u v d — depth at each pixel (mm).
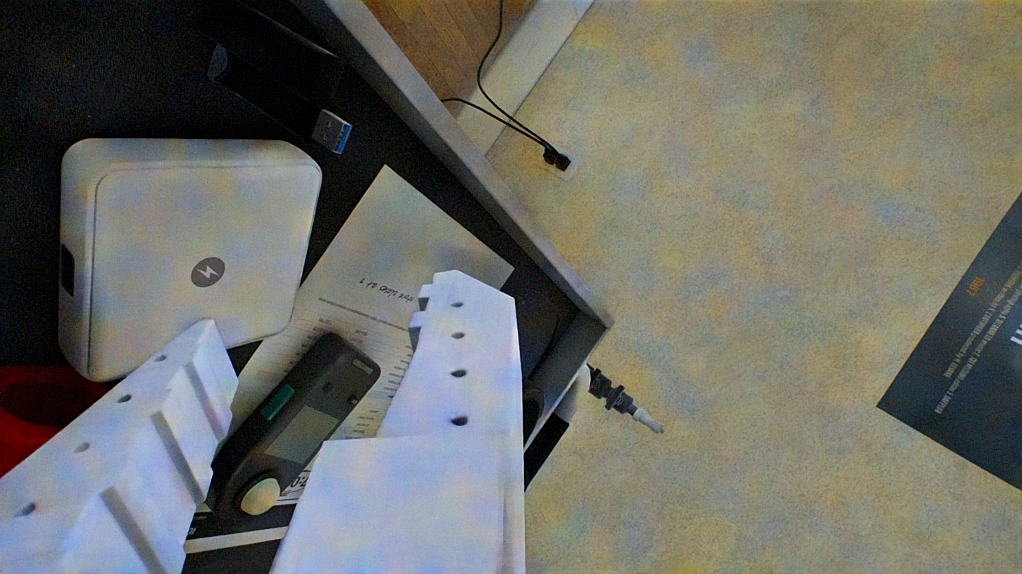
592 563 1347
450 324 96
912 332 1257
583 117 1651
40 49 208
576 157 1621
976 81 1344
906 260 1296
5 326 246
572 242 1565
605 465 1392
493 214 465
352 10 243
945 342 1232
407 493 54
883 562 1172
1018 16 1353
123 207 224
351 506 53
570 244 1565
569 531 1381
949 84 1360
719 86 1543
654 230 1500
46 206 234
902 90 1391
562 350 741
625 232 1523
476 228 469
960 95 1347
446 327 95
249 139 278
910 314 1267
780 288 1367
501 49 1779
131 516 76
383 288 420
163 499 86
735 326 1377
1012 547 1119
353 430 488
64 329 250
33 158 223
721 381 1356
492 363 85
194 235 253
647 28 1657
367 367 415
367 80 315
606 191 1571
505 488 60
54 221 239
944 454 1185
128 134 243
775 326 1349
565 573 1361
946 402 1205
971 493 1155
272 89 234
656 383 1401
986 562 1124
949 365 1219
